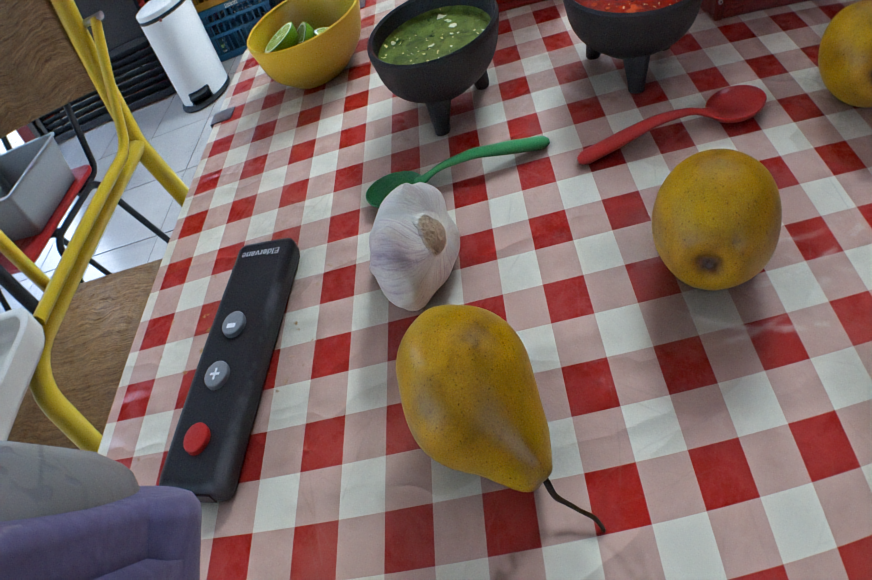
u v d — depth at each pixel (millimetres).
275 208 399
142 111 2529
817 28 370
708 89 356
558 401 248
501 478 207
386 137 418
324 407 280
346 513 241
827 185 281
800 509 192
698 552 195
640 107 362
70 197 1180
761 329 242
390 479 246
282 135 463
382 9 573
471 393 197
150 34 2094
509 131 382
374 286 323
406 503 237
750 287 257
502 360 205
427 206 287
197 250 394
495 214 334
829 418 209
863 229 258
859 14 276
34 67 484
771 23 387
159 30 2078
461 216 341
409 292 266
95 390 567
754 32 384
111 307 651
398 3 572
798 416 214
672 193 239
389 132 421
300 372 298
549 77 411
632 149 338
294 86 488
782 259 261
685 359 244
